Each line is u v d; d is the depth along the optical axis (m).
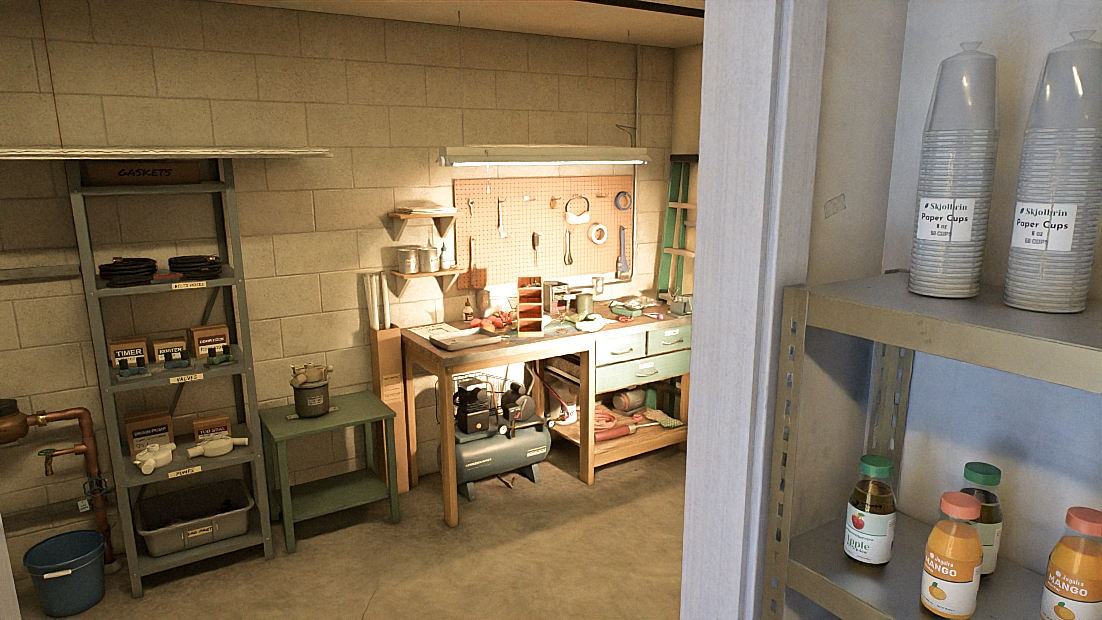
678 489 3.836
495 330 3.720
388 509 3.631
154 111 2.984
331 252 3.498
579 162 3.709
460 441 3.650
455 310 3.929
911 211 1.040
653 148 4.476
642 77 4.327
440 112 3.668
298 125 3.304
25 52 2.720
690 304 3.942
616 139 4.307
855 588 0.915
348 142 3.443
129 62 2.905
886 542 0.941
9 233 2.796
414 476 3.869
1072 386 0.661
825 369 1.062
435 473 4.039
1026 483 0.952
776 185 0.912
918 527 1.063
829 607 0.934
